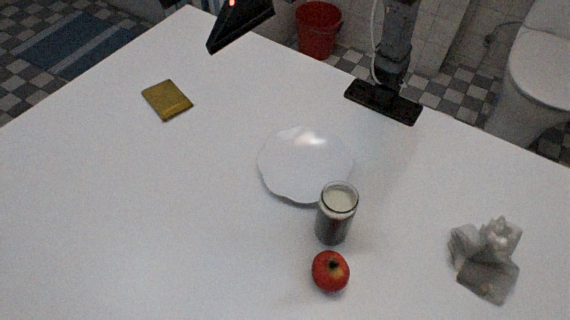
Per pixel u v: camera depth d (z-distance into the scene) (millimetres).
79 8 2396
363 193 778
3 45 2154
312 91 956
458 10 1780
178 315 625
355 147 851
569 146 1828
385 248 707
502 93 1588
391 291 659
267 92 949
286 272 674
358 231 726
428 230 732
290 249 700
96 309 626
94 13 2369
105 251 687
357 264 687
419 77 2098
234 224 727
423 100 1989
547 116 1435
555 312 646
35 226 712
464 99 2003
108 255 683
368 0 1988
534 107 1430
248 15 328
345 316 632
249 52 1042
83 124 867
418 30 1954
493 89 2058
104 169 794
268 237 713
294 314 631
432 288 665
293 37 2283
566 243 725
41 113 883
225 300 641
